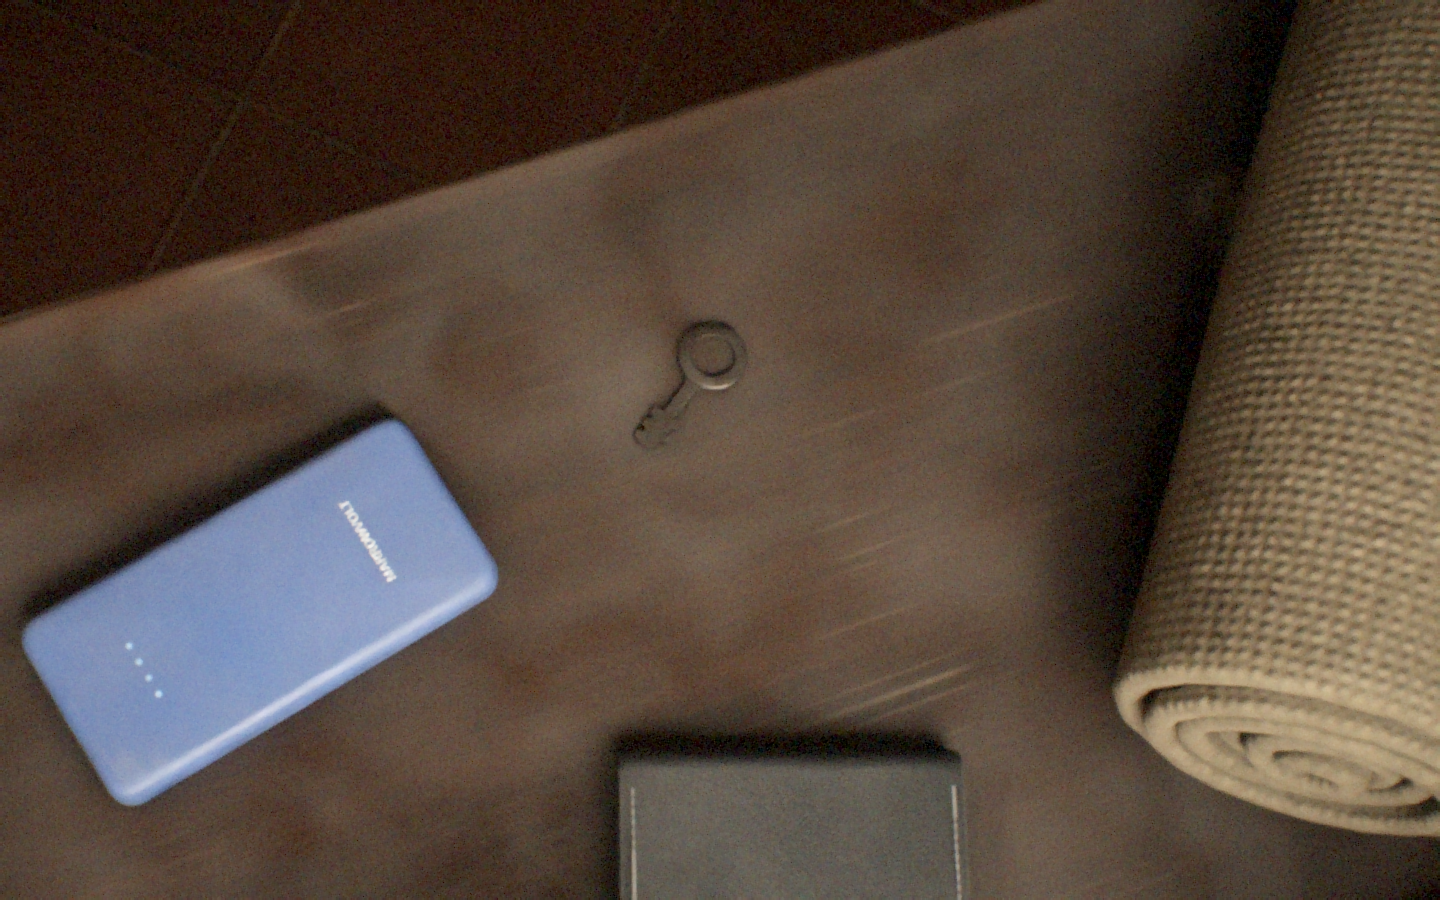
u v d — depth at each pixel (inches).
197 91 73.81
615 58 75.60
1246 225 32.87
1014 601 33.96
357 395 33.77
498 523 33.48
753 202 35.20
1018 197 35.67
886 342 34.82
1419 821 31.70
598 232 34.82
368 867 32.02
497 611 33.14
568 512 33.63
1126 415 34.91
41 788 31.85
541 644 33.08
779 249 35.04
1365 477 29.90
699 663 33.24
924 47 36.17
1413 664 29.14
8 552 32.65
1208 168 36.13
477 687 32.83
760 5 76.61
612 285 34.62
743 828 31.98
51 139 72.89
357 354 33.93
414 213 34.60
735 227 35.06
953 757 32.63
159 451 33.25
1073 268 35.45
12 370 33.35
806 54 76.31
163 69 73.90
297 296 34.07
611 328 34.44
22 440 33.09
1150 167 36.03
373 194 73.52
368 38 74.88
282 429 33.52
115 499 33.01
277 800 32.13
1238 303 32.21
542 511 33.60
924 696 33.45
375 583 32.42
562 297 34.49
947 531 34.14
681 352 34.35
